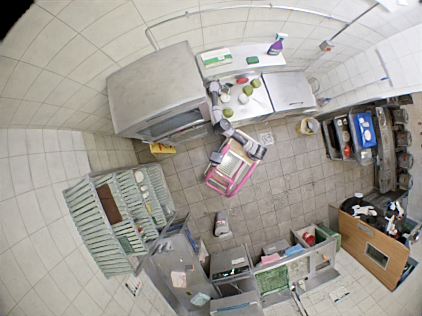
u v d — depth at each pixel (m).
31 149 0.517
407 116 1.452
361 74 0.978
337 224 2.663
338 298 1.653
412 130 1.518
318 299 1.824
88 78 0.565
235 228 2.885
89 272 0.924
